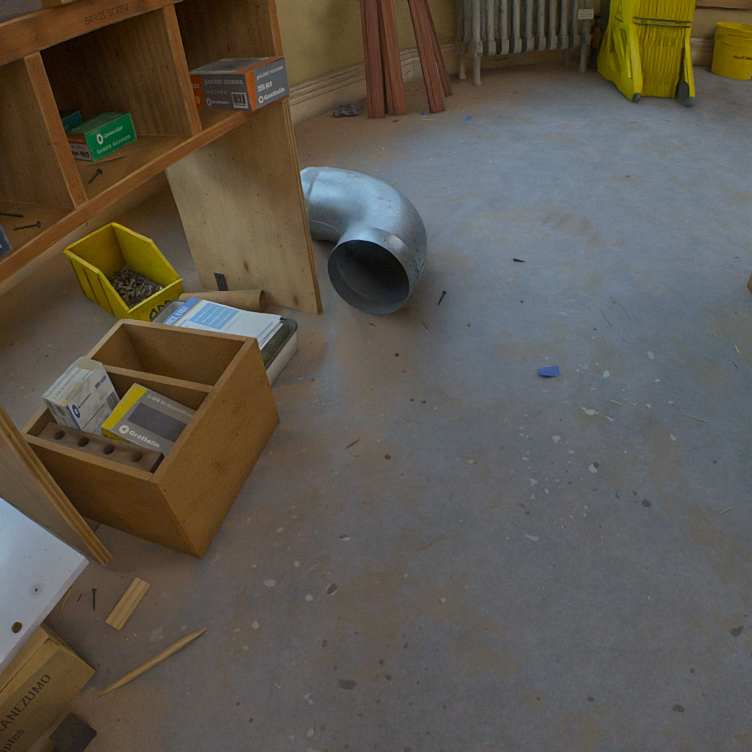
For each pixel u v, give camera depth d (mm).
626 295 1086
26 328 1187
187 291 1219
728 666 566
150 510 687
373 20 1778
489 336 1026
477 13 1982
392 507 784
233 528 777
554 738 542
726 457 783
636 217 1311
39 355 1108
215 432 733
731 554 669
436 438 866
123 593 710
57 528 739
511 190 1445
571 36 2194
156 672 629
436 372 970
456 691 594
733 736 509
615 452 814
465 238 1279
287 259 1050
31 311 1237
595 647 611
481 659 618
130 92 683
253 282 1135
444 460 835
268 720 584
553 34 2145
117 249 1272
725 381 895
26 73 462
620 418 861
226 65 753
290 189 936
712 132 1749
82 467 674
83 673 607
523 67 2394
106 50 650
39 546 616
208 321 1028
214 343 819
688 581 653
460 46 2115
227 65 752
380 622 664
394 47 1828
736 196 1385
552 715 560
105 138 673
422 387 947
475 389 933
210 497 744
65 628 672
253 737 570
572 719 554
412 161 1624
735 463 773
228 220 1051
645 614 631
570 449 827
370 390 952
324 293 1164
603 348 979
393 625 660
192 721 584
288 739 567
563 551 709
